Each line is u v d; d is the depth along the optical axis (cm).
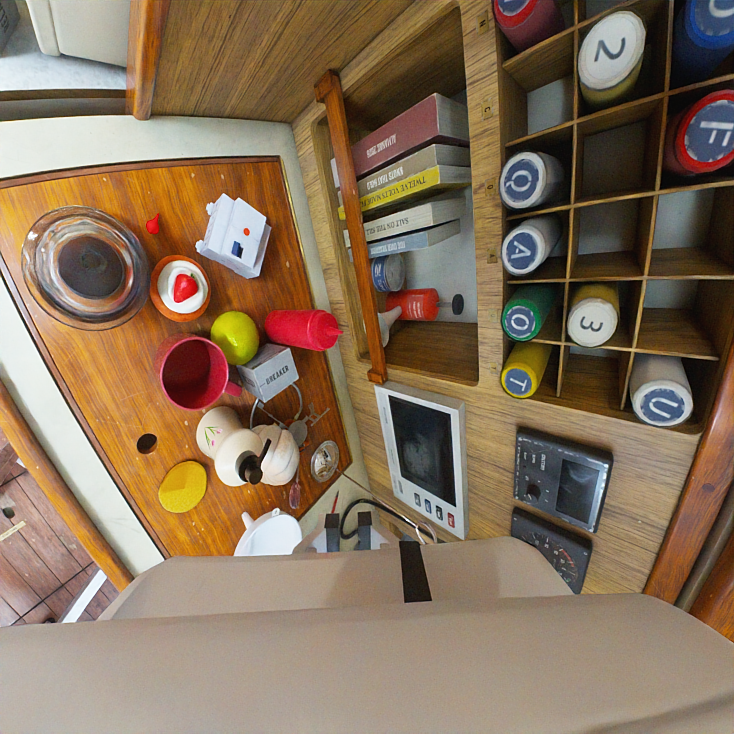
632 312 27.4
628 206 30.0
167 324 36.0
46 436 27.4
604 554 33.5
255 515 49.5
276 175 45.6
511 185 25.5
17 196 23.5
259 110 39.7
